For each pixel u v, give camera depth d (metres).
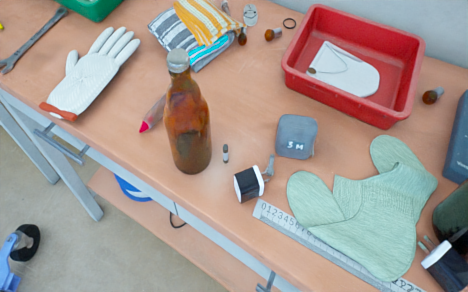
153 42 0.684
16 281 1.213
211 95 0.601
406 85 0.558
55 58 0.655
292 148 0.502
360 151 0.530
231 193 0.490
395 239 0.447
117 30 0.675
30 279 1.263
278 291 1.013
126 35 0.662
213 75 0.630
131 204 1.176
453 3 0.584
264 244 0.447
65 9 0.728
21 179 1.495
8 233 1.361
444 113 0.570
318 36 0.682
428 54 0.659
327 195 0.479
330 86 0.540
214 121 0.567
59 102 0.563
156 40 0.687
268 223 0.462
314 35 0.684
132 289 1.232
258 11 0.740
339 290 0.416
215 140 0.544
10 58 0.645
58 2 0.743
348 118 0.567
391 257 0.435
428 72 0.624
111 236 1.343
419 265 0.434
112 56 0.629
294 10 0.755
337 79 0.603
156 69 0.639
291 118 0.488
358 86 0.593
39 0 0.759
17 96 0.623
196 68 0.631
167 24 0.644
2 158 1.557
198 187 0.496
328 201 0.474
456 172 0.484
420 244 0.429
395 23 0.654
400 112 0.507
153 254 1.300
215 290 1.225
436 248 0.424
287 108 0.581
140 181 0.653
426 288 0.419
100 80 0.587
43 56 0.658
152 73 0.633
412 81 0.542
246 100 0.593
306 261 0.435
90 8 0.683
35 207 1.420
